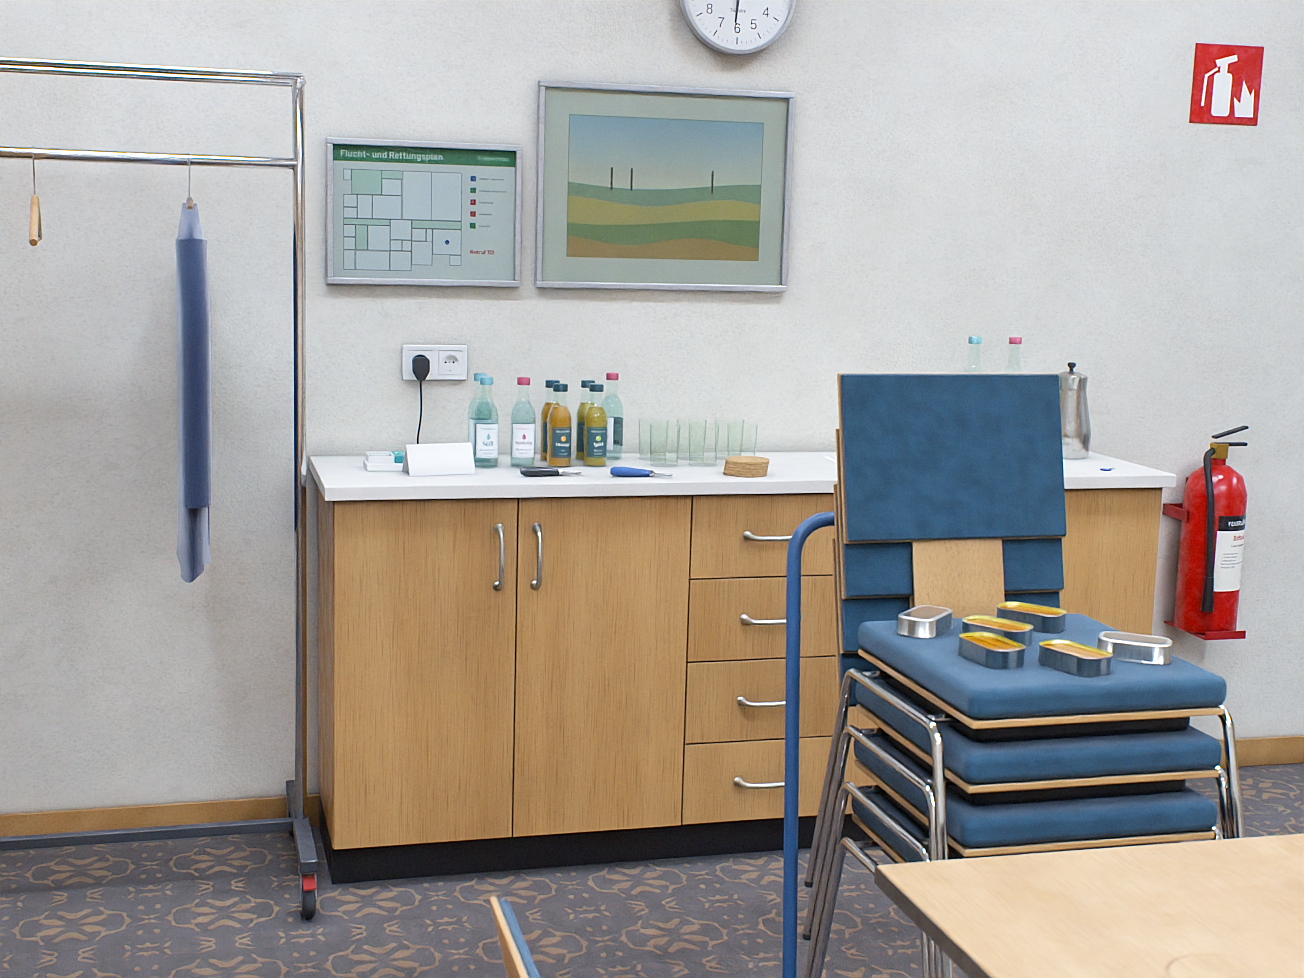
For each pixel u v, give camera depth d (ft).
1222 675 15.463
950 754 7.750
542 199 13.093
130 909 11.791
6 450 12.422
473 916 11.821
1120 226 14.488
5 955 11.038
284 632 13.162
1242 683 15.532
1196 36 14.393
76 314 12.400
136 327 12.522
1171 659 8.180
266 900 11.999
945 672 7.848
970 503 9.118
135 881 12.274
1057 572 9.298
